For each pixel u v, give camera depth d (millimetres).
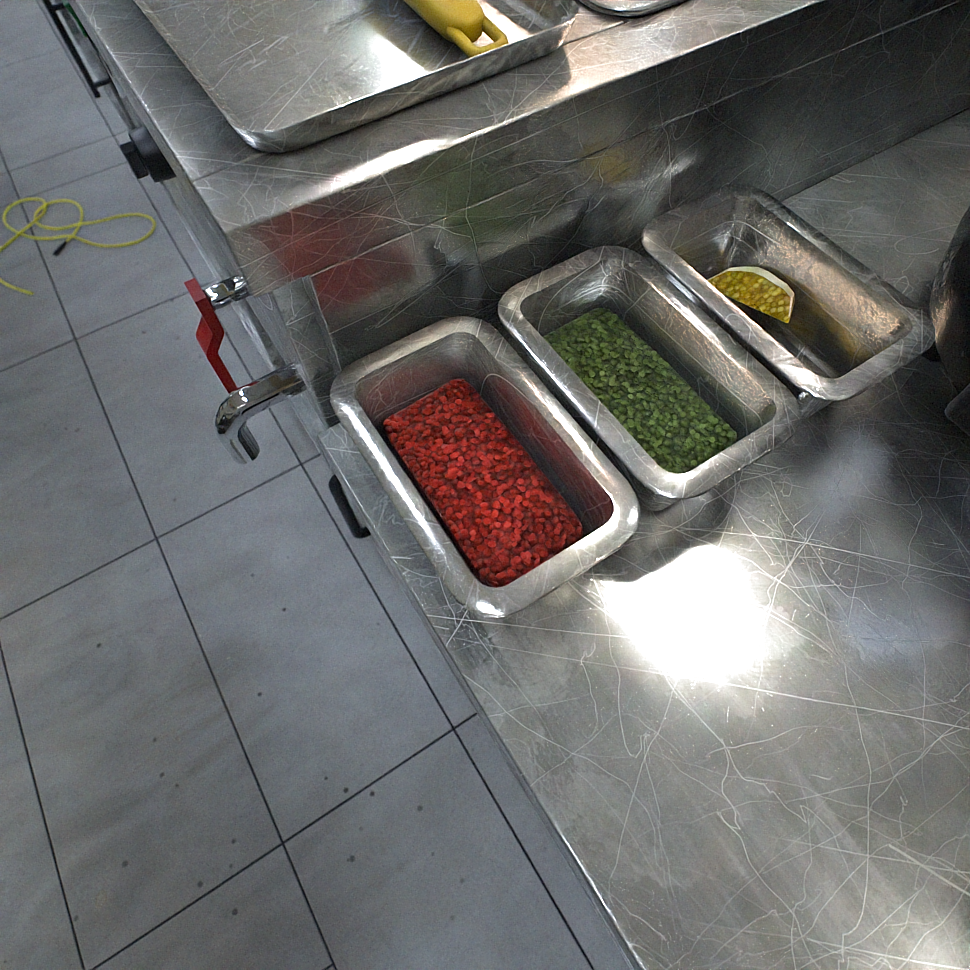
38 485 1251
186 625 1108
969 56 517
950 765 312
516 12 365
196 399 1351
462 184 328
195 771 991
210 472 1261
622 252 403
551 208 379
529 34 353
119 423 1323
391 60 341
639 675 336
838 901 285
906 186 532
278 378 432
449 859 928
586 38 352
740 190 432
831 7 381
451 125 313
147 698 1047
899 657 339
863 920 281
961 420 368
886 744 317
